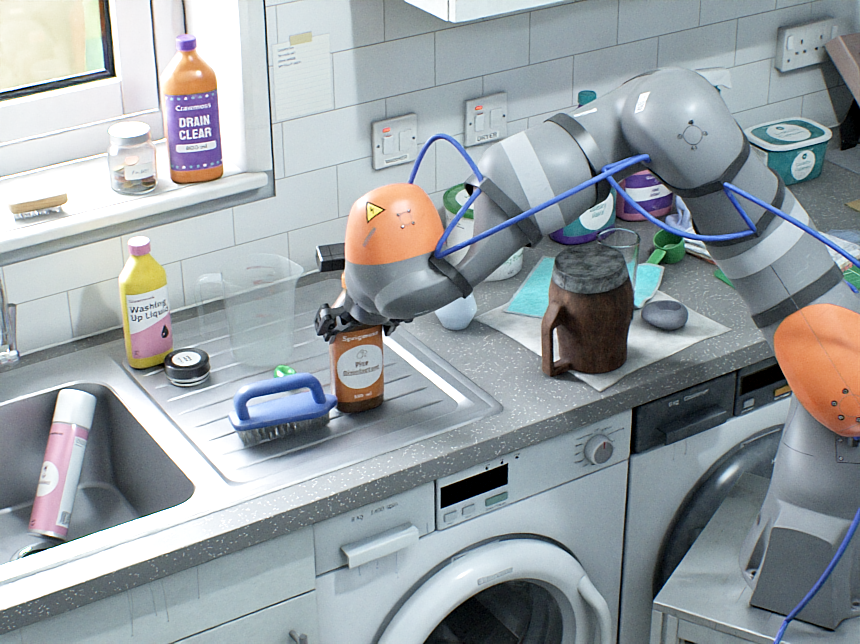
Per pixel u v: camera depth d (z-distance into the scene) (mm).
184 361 2524
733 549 2443
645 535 2771
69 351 2610
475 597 2967
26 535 2472
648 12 3032
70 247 2580
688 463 2757
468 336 2644
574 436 2569
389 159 2828
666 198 3027
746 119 3288
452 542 2521
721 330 2652
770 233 2103
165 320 2547
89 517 2514
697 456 2762
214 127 2628
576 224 2913
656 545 2799
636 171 2161
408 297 2073
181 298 2725
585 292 2450
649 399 2530
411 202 2074
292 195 2764
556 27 2928
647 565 2807
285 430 2386
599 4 2961
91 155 2761
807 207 3076
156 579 2143
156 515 2205
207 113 2610
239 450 2358
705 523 2776
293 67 2664
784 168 3138
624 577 2789
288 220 2780
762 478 2610
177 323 2682
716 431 2763
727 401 2741
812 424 2287
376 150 2807
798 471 2274
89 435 2561
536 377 2528
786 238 2110
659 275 2805
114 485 2581
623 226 3007
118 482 2567
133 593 2182
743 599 2337
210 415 2443
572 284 2454
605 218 2944
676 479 2756
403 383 2523
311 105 2712
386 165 2831
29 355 2599
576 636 2714
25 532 2479
